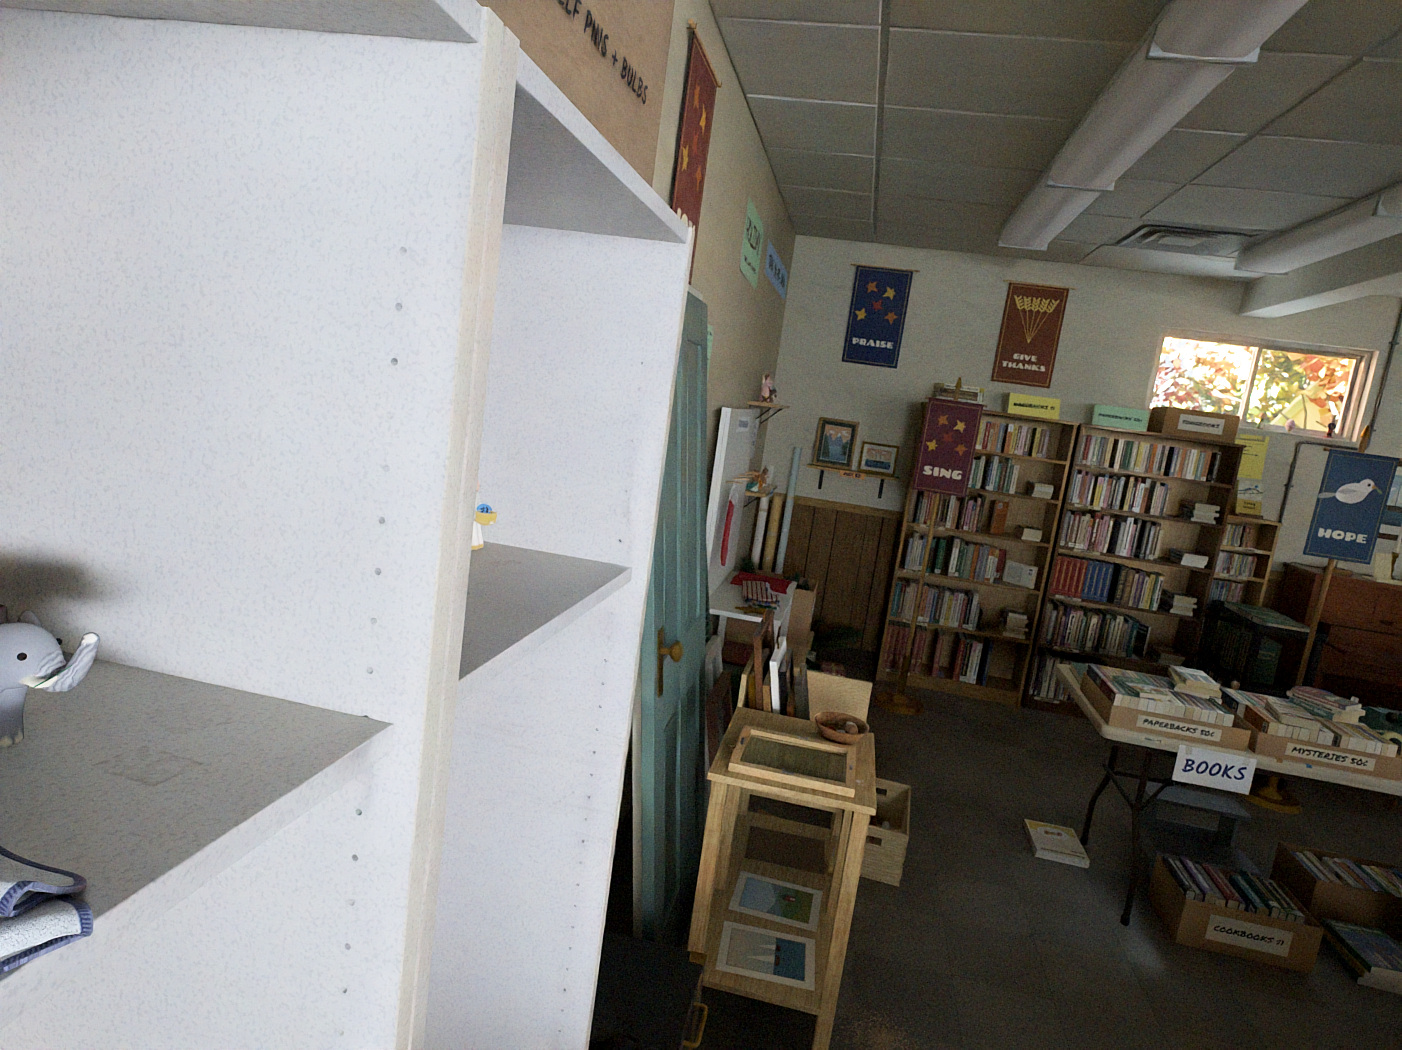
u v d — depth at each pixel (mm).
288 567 527
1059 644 5193
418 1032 592
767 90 2979
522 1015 1182
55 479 550
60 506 552
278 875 557
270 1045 576
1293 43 2149
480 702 1132
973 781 4061
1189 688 2966
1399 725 3146
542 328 1050
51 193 524
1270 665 4632
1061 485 5057
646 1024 1790
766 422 5526
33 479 553
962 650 5310
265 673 540
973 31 2338
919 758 4248
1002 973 2648
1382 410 4954
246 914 566
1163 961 2830
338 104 482
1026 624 5363
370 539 514
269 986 570
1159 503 4981
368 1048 562
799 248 5448
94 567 553
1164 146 2984
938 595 5300
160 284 518
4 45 517
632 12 799
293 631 532
